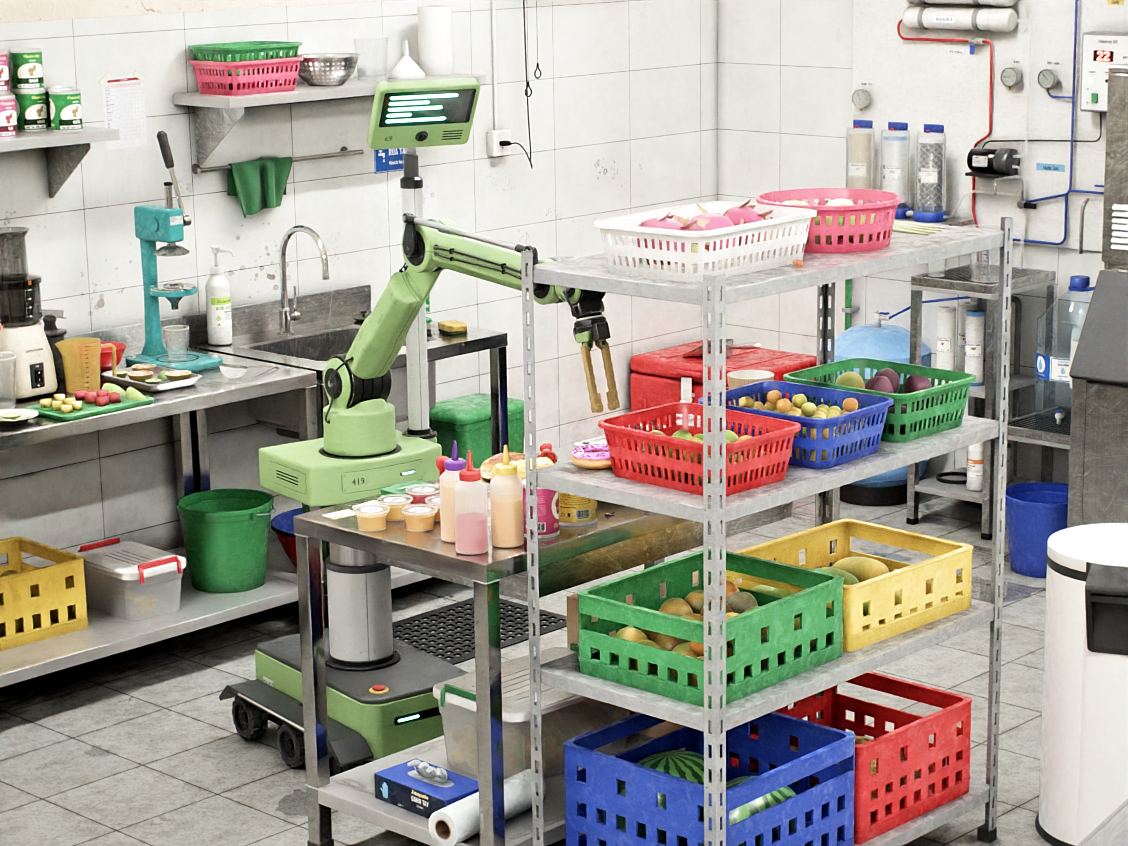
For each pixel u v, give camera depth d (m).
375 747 5.642
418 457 5.753
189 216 6.808
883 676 5.392
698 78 8.760
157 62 6.950
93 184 6.846
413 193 5.783
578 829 4.899
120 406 6.235
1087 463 7.120
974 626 5.146
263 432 7.456
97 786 5.751
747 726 5.107
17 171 6.651
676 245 4.476
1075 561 5.119
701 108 8.797
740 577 5.092
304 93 7.035
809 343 8.759
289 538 7.077
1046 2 7.802
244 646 6.816
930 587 5.165
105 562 6.554
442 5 7.575
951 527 7.965
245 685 6.010
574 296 4.935
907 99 8.251
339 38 7.452
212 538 6.698
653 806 4.735
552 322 8.367
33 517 6.860
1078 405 7.106
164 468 7.187
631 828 4.790
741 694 4.634
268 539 6.819
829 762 4.842
